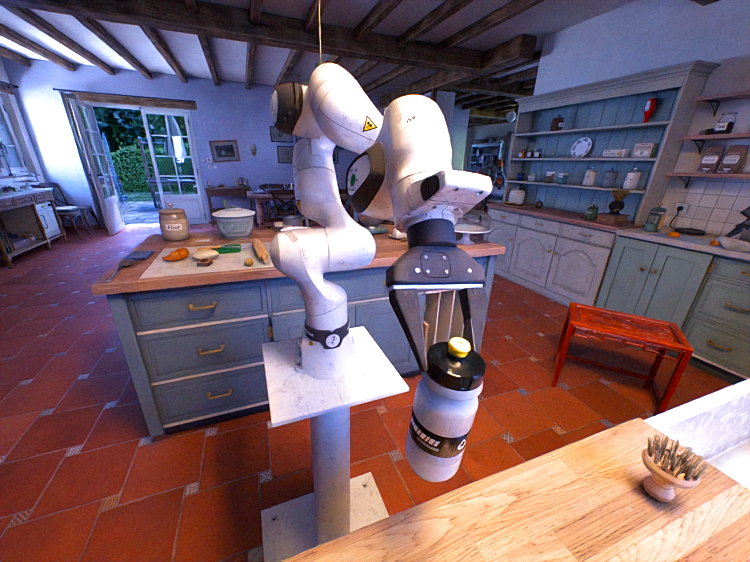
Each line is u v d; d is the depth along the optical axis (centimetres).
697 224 264.0
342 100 56.3
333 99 56.6
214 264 151.5
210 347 155.4
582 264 310.3
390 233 225.2
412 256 36.3
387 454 160.8
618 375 226.1
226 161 664.9
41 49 452.6
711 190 254.1
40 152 561.6
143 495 139.4
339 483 99.1
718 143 249.5
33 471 149.3
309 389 78.5
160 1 295.1
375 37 368.8
